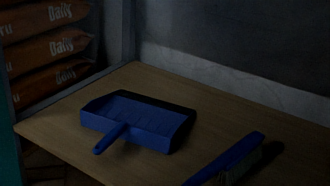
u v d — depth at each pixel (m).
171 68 1.170
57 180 0.977
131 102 0.935
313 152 0.804
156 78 1.080
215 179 0.702
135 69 1.126
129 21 1.094
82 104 0.916
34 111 0.873
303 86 0.936
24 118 0.845
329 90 0.900
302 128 0.890
